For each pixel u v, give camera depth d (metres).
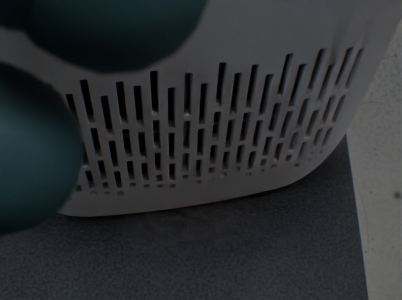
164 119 0.332
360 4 0.282
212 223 0.434
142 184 0.393
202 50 0.287
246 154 0.384
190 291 0.411
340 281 0.418
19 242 0.421
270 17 0.276
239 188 0.425
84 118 0.318
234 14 0.269
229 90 0.320
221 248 0.426
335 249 0.429
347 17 0.288
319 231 0.435
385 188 1.305
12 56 0.269
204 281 0.415
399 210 1.283
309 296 0.413
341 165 0.459
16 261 0.415
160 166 0.384
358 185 1.306
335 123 0.385
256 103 0.336
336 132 0.400
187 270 0.418
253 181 0.420
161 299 0.408
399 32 1.502
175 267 0.418
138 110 0.337
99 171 0.373
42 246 0.421
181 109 0.327
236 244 0.428
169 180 0.396
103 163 0.379
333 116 0.384
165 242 0.426
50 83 0.289
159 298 0.408
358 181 1.310
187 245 0.426
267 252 0.426
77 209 0.411
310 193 0.448
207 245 0.427
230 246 0.427
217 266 0.420
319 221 0.438
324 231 0.435
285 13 0.275
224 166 0.397
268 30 0.283
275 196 0.446
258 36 0.286
